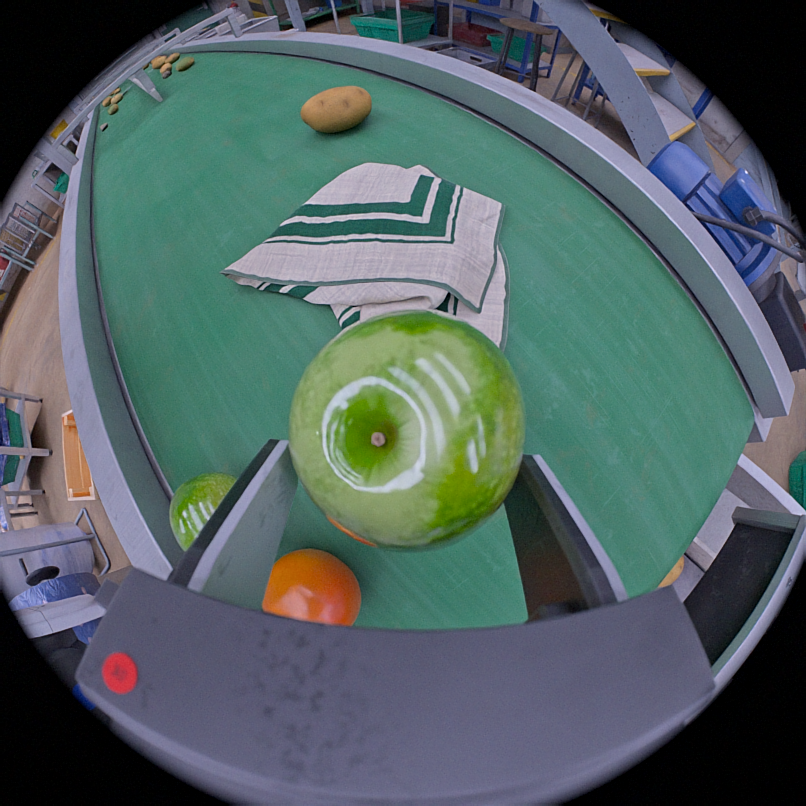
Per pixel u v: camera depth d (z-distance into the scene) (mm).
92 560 1011
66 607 127
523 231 254
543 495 73
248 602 57
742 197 144
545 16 751
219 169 309
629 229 247
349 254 249
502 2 814
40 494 1152
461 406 63
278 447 87
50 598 323
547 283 245
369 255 243
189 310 273
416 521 64
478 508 67
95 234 333
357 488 65
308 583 163
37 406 1312
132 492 201
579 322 237
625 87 523
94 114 567
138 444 247
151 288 286
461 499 64
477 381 65
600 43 415
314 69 346
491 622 207
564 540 58
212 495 178
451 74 250
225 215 290
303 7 1693
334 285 245
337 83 326
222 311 268
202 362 262
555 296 242
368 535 70
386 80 317
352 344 72
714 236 213
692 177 193
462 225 239
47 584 341
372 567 223
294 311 260
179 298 277
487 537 219
